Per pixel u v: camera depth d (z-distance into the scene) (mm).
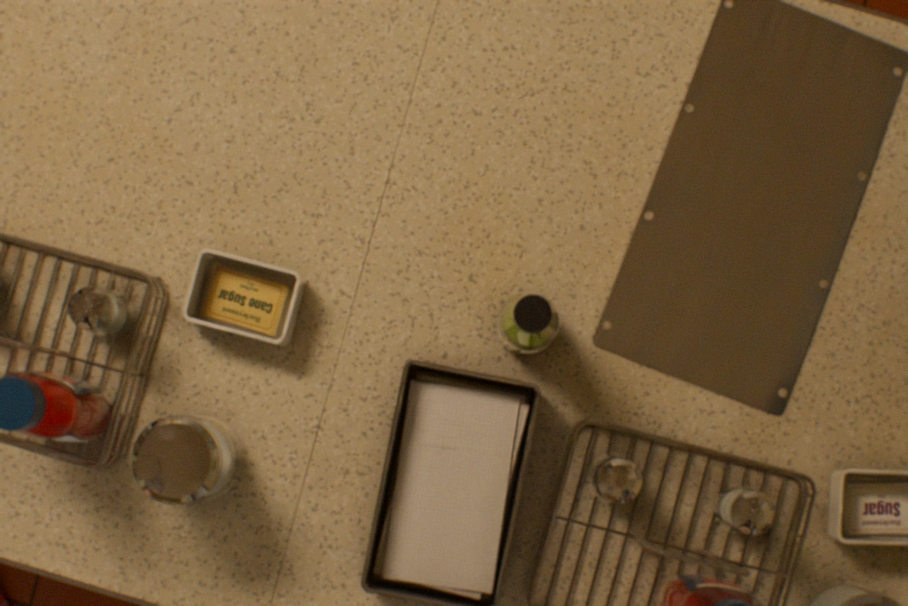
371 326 1442
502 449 1400
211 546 1428
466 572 1393
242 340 1442
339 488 1431
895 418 1430
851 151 1447
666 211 1445
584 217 1447
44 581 2330
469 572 1393
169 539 1429
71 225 1452
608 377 1436
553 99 1456
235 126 1457
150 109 1459
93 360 1442
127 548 1429
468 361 1439
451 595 1419
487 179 1451
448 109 1456
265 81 1460
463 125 1455
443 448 1401
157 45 1464
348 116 1456
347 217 1449
